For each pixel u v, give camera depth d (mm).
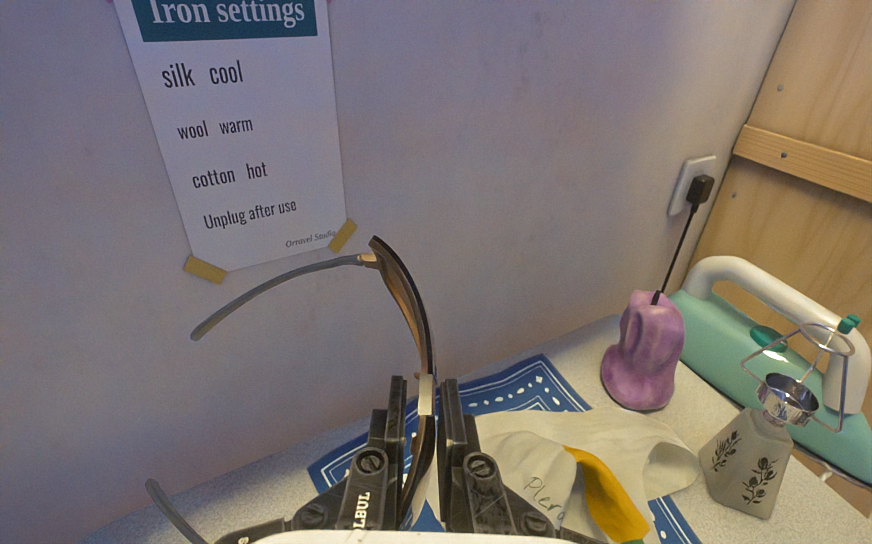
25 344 321
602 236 639
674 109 587
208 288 372
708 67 583
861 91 562
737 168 718
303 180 370
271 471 406
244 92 317
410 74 377
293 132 348
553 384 519
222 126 320
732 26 568
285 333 434
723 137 684
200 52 293
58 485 386
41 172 281
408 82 379
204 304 377
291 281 411
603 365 530
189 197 331
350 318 468
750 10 572
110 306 339
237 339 410
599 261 666
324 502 115
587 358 561
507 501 114
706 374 555
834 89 587
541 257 588
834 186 597
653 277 782
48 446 365
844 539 390
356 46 343
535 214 542
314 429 519
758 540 384
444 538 93
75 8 254
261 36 306
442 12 366
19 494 371
